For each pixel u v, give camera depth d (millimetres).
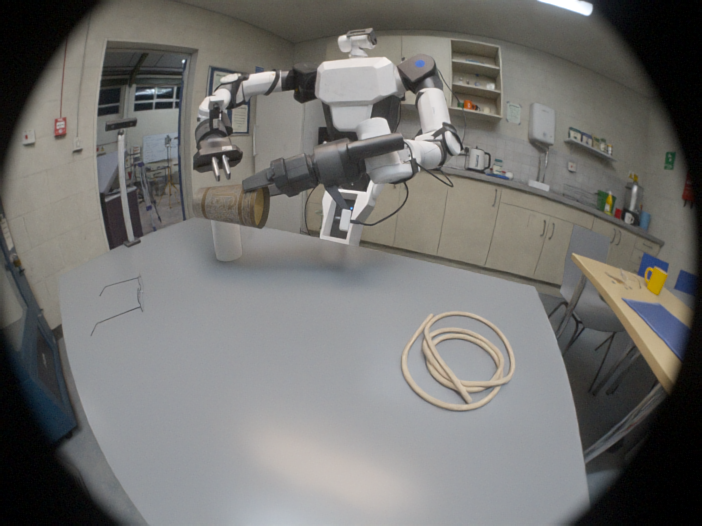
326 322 383
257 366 287
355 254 633
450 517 105
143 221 3244
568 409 179
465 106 1727
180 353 279
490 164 1844
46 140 487
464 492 128
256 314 387
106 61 2945
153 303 370
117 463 96
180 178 1918
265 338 338
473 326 376
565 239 1467
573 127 1426
